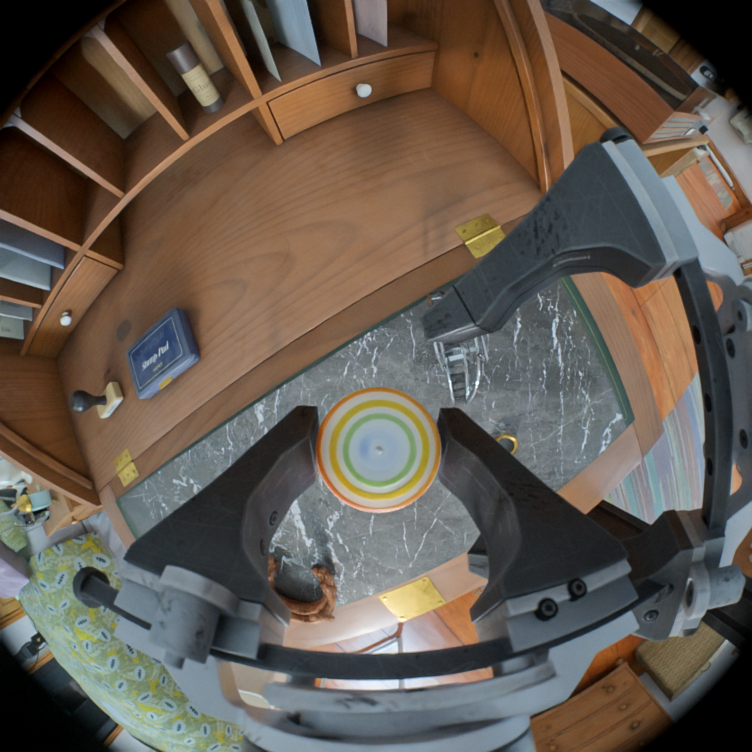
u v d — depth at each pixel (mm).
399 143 245
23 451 157
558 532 55
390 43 171
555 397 228
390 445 95
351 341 239
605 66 143
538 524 59
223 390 244
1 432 127
